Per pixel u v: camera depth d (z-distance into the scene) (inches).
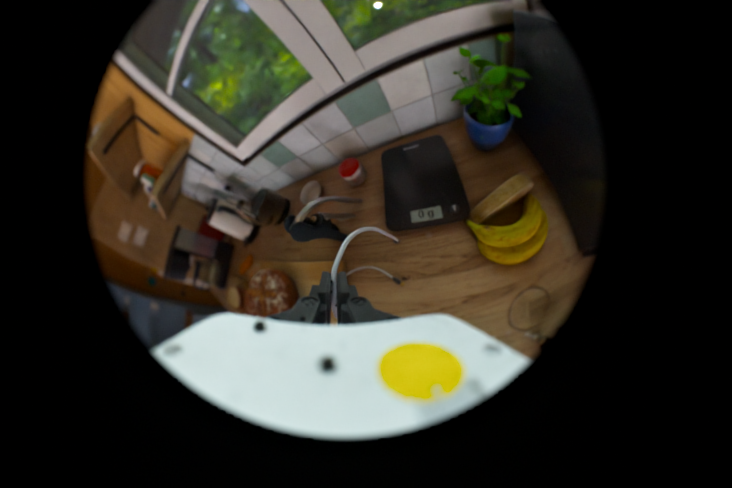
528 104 5.33
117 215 11.01
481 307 5.20
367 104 12.63
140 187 18.47
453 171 10.23
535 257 4.41
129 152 10.44
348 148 17.43
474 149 10.46
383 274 10.03
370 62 9.68
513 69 4.64
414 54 9.81
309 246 15.32
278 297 9.89
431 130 14.06
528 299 3.46
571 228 3.05
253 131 15.20
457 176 9.86
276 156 18.50
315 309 2.20
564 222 3.63
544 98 3.75
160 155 16.45
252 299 9.81
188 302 35.56
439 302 6.90
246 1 4.94
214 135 15.04
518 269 4.89
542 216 4.70
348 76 10.74
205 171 21.24
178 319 26.29
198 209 33.17
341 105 12.77
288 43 8.22
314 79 10.92
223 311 43.47
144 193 19.32
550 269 3.28
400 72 9.93
